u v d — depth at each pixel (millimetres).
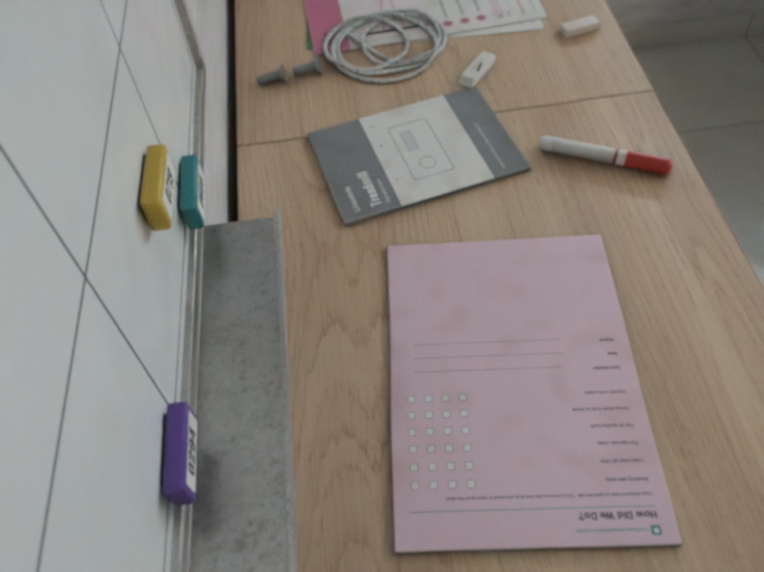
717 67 2239
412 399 614
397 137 811
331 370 641
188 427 402
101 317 331
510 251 704
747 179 1957
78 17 356
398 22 947
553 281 679
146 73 470
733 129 2074
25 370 253
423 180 768
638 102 828
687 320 651
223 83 882
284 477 424
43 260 279
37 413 258
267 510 413
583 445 581
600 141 794
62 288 293
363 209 748
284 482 422
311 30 947
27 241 268
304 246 731
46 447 261
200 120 600
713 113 2118
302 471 587
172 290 458
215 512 414
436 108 836
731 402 601
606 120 813
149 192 409
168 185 428
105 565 300
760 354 626
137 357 373
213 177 728
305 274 709
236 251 531
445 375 626
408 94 863
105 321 335
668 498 552
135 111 432
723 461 572
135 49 452
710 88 2184
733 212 1891
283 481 423
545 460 575
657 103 825
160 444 393
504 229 728
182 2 594
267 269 519
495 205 748
